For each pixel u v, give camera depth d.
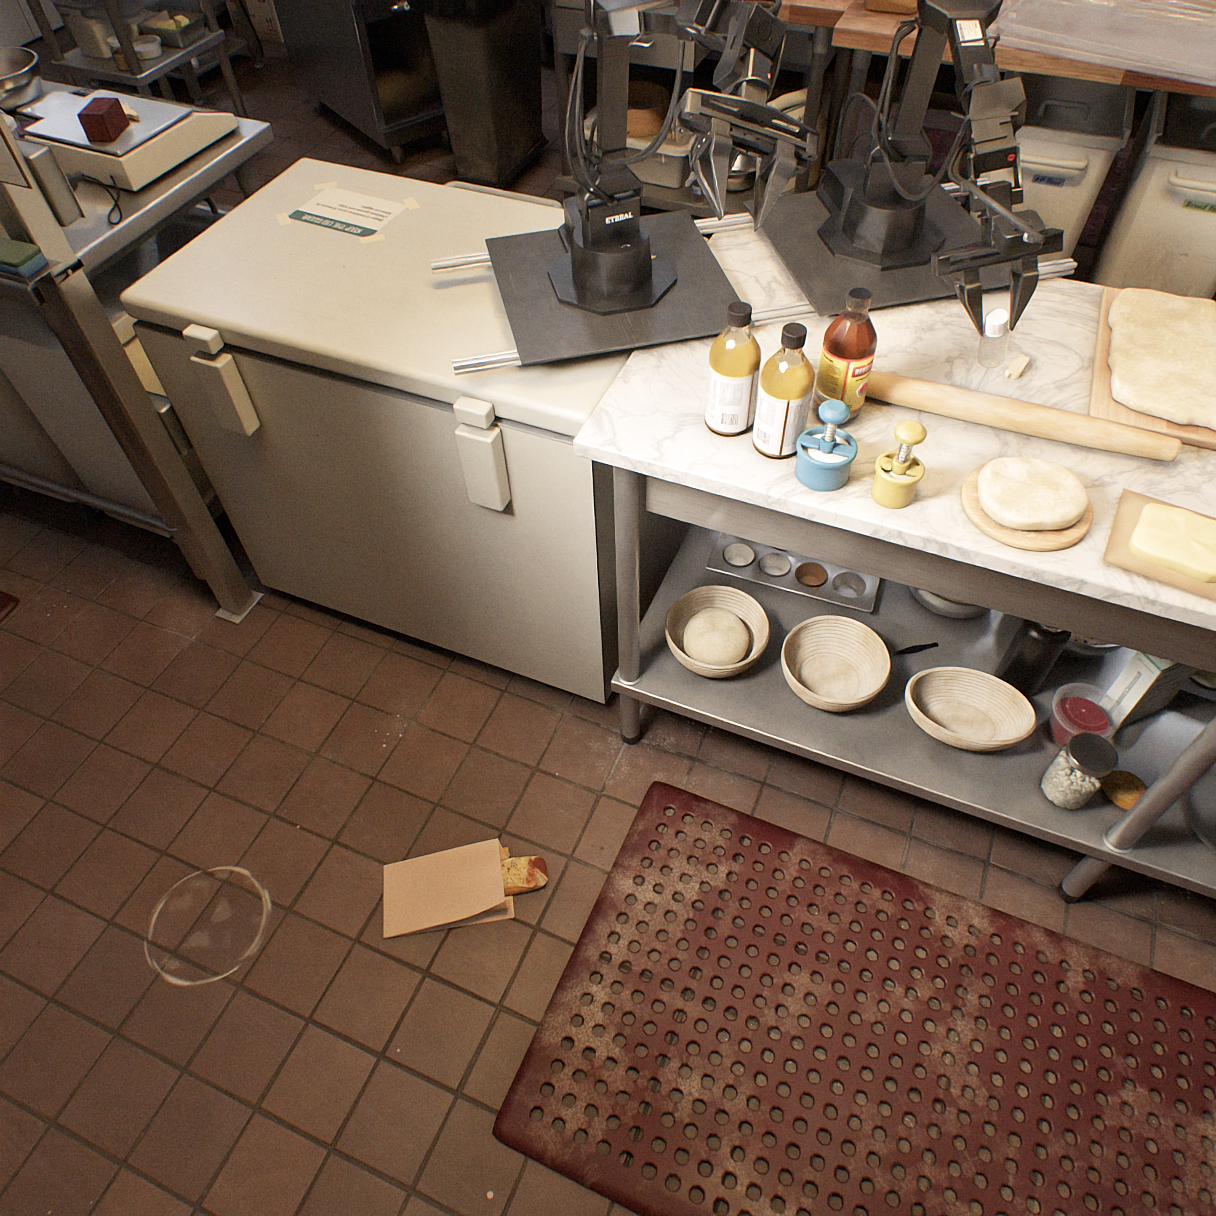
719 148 0.889
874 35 2.244
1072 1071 1.593
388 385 1.538
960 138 1.119
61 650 2.233
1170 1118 1.545
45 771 2.022
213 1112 1.591
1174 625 1.237
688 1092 1.584
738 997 1.694
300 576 2.182
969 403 1.301
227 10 4.813
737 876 1.836
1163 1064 1.597
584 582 1.737
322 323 1.583
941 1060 1.608
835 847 1.875
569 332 1.447
